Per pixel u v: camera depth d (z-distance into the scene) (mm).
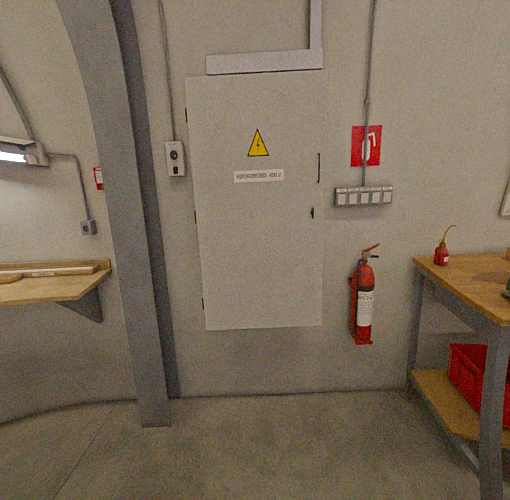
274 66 1589
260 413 2108
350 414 2065
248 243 1688
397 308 2085
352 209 1912
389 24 1658
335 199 1857
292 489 1633
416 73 1716
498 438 1446
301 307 1787
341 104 1757
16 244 1980
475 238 1957
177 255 1995
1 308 2088
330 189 1881
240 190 1613
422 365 2199
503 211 1895
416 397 2176
